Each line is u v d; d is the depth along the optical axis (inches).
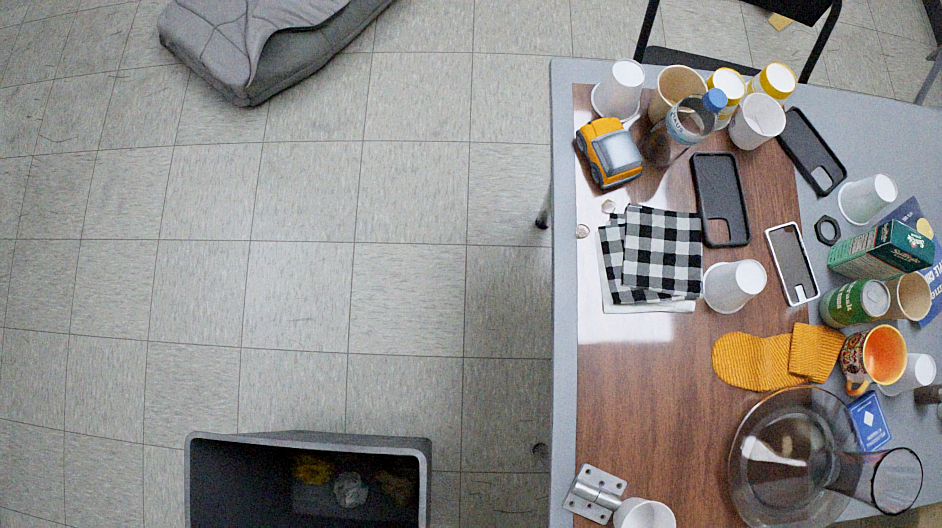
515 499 58.72
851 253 31.29
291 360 61.24
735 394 32.33
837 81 69.29
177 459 58.75
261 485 50.33
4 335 60.92
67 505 57.02
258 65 59.79
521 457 59.61
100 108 67.14
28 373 60.07
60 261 62.97
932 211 35.00
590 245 33.96
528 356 61.69
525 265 63.59
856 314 29.41
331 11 60.61
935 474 31.27
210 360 61.05
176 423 59.55
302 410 60.21
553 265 33.91
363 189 65.05
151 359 60.90
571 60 36.48
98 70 68.34
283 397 60.44
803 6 41.09
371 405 60.46
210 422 59.70
